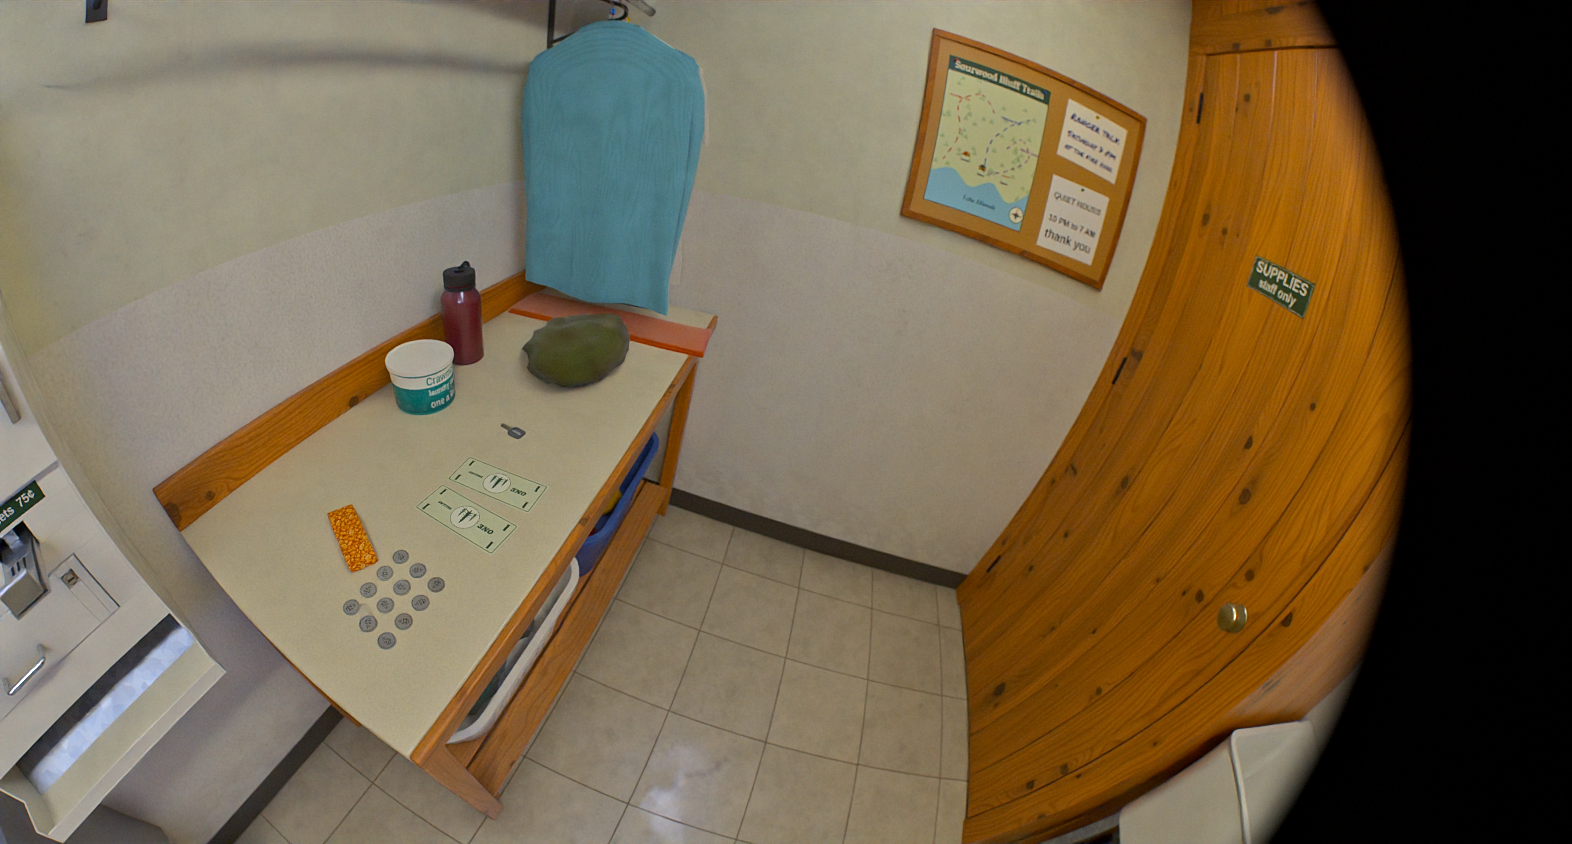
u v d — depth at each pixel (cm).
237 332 58.5
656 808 87.1
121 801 31.5
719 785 92.3
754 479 162.6
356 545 56.0
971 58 73.9
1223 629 23.9
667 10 101.3
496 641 48.6
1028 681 79.1
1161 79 45.3
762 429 151.8
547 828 81.0
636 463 162.9
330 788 78.7
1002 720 80.9
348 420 81.4
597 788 91.6
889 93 89.4
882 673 118.2
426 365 81.9
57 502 23.7
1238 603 23.7
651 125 91.2
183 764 48.2
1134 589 54.8
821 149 104.5
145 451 46.2
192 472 53.3
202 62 37.6
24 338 26.4
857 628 134.3
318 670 41.0
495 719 91.6
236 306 57.2
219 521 55.7
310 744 85.0
